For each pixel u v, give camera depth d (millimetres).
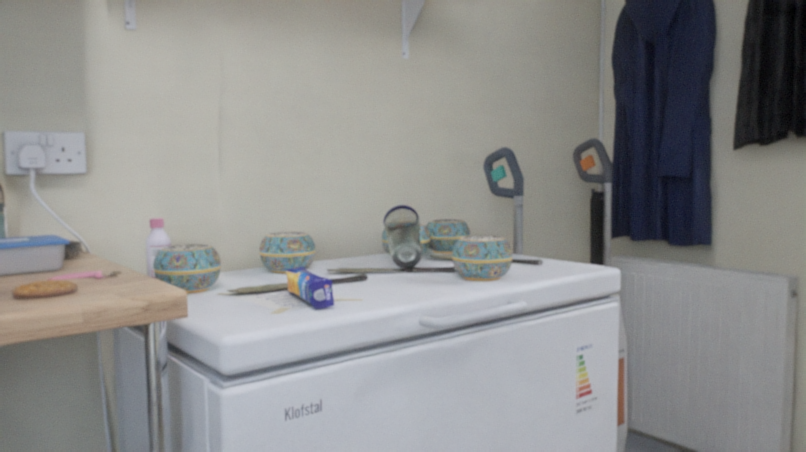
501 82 2198
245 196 1680
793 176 2006
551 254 2406
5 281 1093
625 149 2330
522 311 1341
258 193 1701
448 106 2066
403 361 1164
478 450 1291
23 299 944
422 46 1989
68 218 1437
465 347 1253
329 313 1106
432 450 1219
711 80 2181
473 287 1318
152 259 1362
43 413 1432
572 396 1457
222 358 963
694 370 2182
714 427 2141
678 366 2226
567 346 1436
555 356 1414
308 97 1769
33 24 1374
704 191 2130
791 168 2009
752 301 2022
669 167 2173
